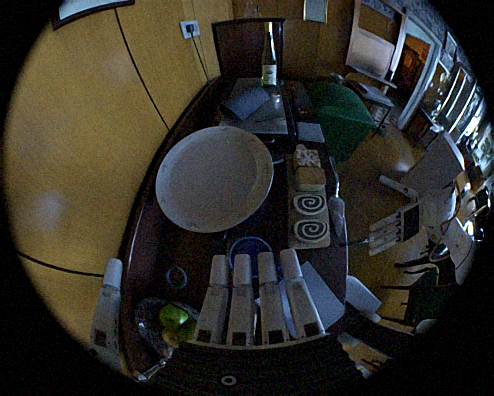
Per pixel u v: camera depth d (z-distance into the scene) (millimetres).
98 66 123
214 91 691
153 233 292
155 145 366
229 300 225
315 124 512
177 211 268
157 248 297
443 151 414
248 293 72
